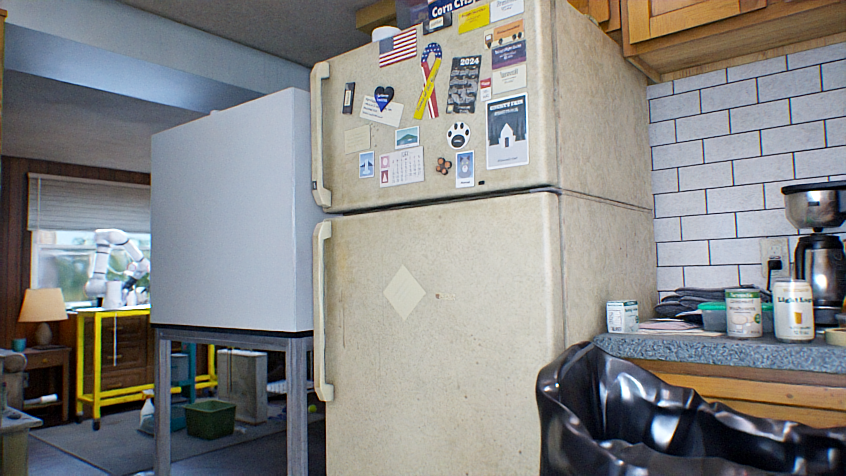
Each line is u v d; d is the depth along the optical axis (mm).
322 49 2598
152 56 2196
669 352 1188
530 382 1190
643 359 1254
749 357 1095
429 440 1354
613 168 1499
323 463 3246
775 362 1068
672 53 1655
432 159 1379
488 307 1262
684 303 1555
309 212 1918
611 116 1511
